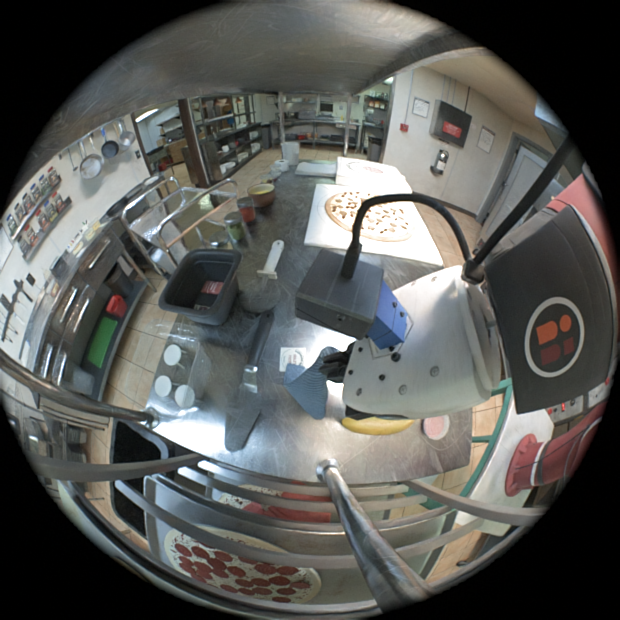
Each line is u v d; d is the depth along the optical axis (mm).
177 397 290
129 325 1405
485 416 948
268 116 3718
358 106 3176
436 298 101
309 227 581
